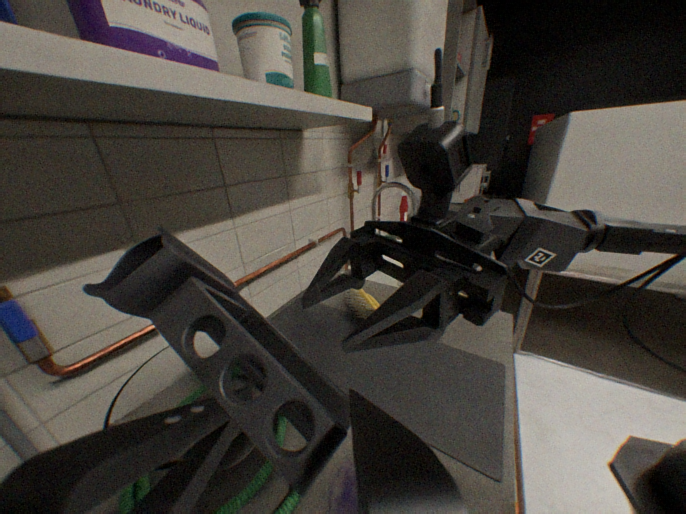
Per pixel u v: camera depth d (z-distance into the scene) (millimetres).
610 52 2256
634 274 1029
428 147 179
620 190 961
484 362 544
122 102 290
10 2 307
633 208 960
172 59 327
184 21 333
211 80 294
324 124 654
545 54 2473
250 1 563
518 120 2756
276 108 388
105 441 70
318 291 216
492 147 2186
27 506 54
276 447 100
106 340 438
